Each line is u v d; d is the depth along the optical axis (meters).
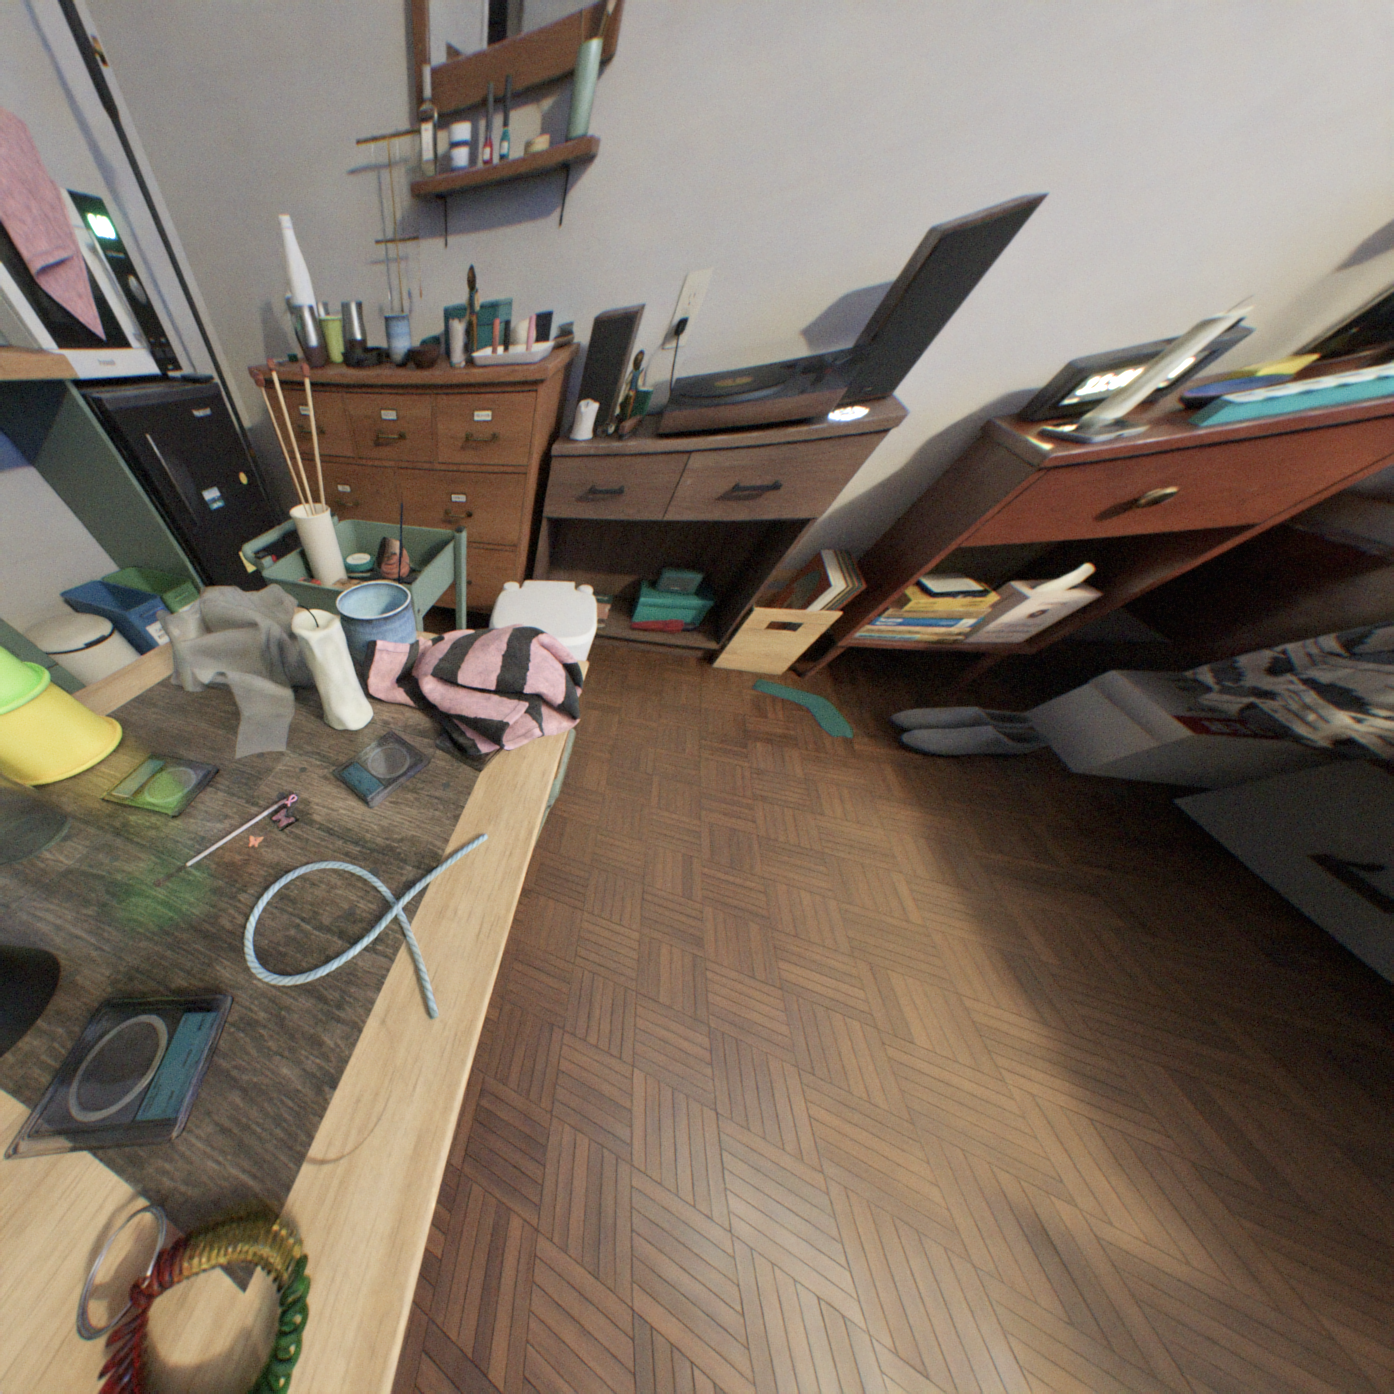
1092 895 0.962
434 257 1.345
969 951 0.891
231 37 1.292
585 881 1.014
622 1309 0.615
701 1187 0.678
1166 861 1.008
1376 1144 0.753
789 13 0.999
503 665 0.345
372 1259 0.170
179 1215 0.181
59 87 1.355
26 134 1.111
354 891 0.268
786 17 1.001
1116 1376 0.616
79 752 0.354
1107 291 1.090
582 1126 0.721
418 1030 0.216
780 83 1.032
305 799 0.325
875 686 1.433
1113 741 1.130
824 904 0.954
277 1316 0.165
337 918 0.256
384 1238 0.173
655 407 1.367
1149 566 1.124
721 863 1.029
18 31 1.296
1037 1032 0.810
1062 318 1.116
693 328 1.242
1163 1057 0.797
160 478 1.256
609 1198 0.671
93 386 1.196
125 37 1.390
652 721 1.396
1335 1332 0.653
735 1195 0.674
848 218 1.091
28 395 1.161
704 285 1.191
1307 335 1.100
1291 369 1.033
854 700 1.396
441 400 1.236
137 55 1.398
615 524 1.620
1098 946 0.900
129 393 1.163
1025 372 1.168
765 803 1.143
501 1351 0.599
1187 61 0.962
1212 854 1.017
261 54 1.282
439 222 1.300
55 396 1.123
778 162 1.075
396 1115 0.195
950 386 1.199
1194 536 1.090
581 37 1.031
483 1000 0.223
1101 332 1.121
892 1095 0.749
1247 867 0.999
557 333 1.338
